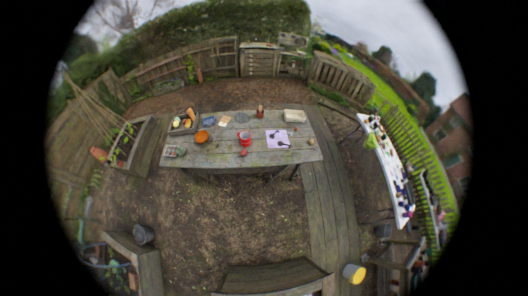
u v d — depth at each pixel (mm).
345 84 2339
